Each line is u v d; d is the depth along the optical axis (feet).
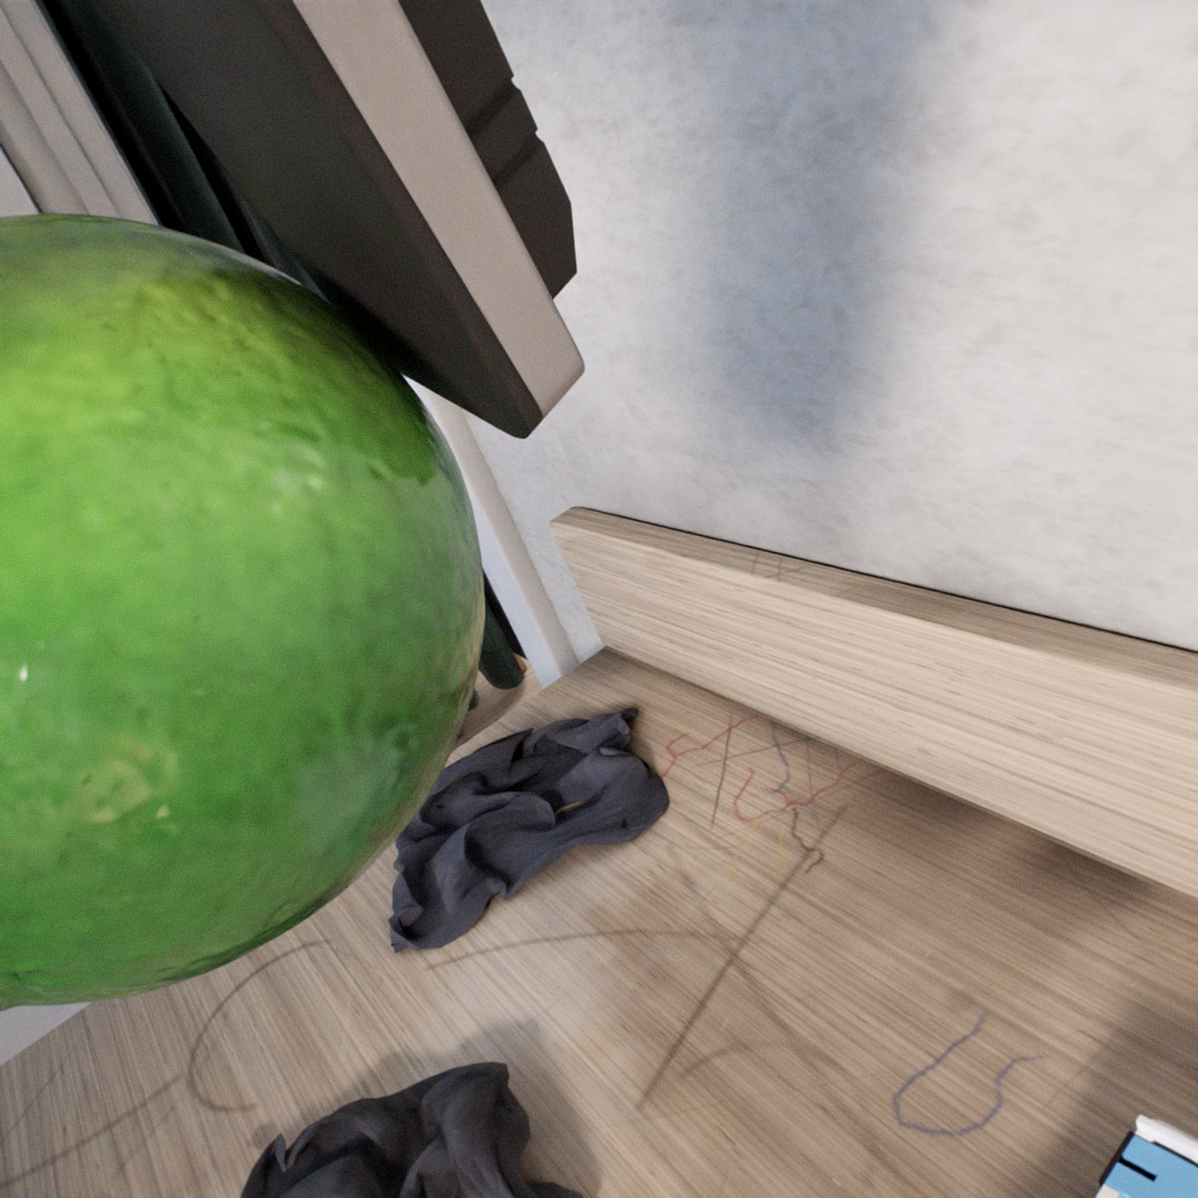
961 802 1.107
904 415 0.952
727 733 1.365
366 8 0.176
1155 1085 0.788
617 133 1.054
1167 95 0.629
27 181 3.979
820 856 1.117
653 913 1.135
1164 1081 0.788
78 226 0.229
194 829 0.203
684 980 1.040
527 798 1.334
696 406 1.210
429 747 0.249
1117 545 0.842
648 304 1.174
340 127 0.183
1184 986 0.846
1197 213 0.653
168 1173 1.070
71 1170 1.124
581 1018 1.046
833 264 0.919
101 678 0.188
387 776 0.235
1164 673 0.819
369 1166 0.959
